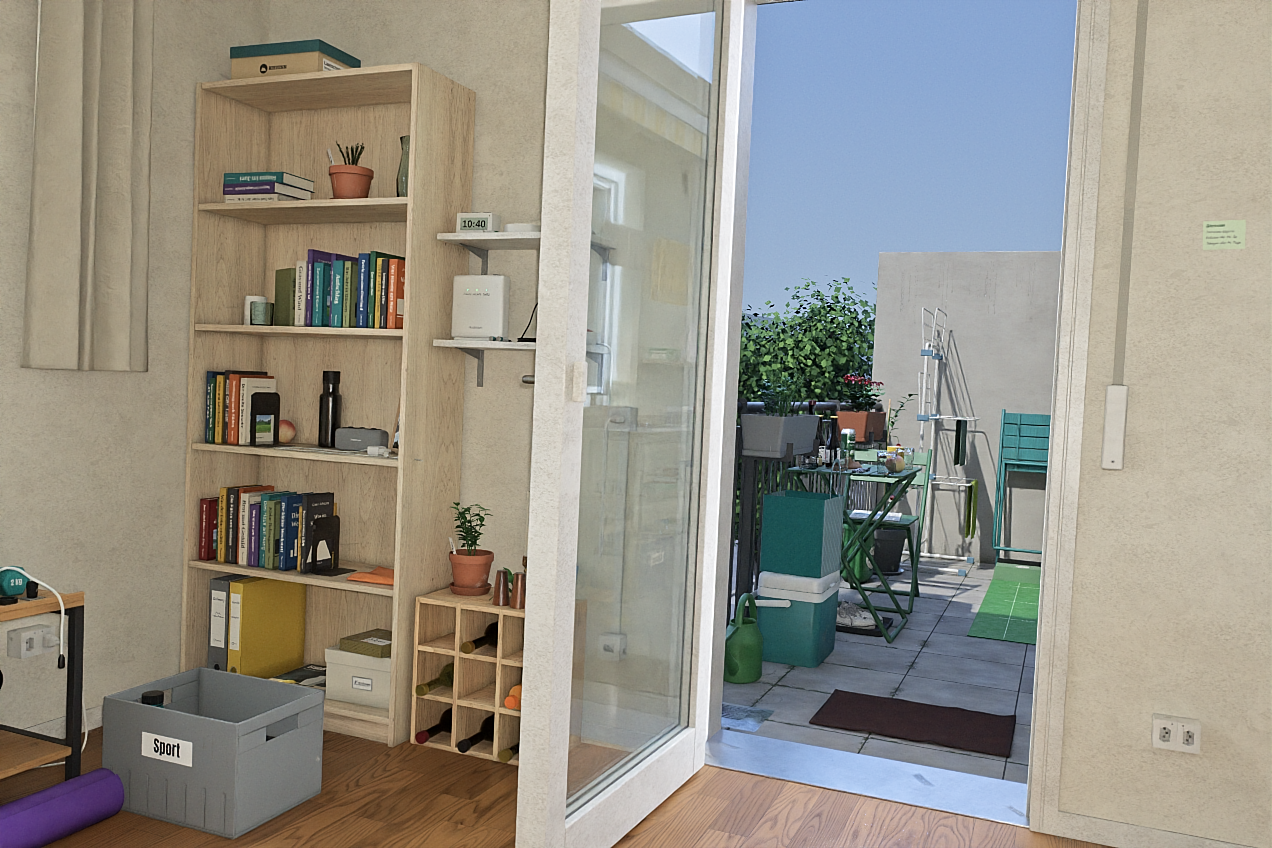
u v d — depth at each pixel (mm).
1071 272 2482
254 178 3123
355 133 3270
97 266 2797
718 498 3035
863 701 3526
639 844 2369
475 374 3148
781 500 4026
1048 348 6499
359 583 2974
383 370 3248
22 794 2486
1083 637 2500
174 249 3125
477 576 2982
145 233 2871
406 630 2936
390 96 3128
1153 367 2428
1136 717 2458
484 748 2897
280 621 3275
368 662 3010
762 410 3959
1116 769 2478
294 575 3046
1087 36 2457
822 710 3395
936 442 6777
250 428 3159
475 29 3122
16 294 2669
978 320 6658
